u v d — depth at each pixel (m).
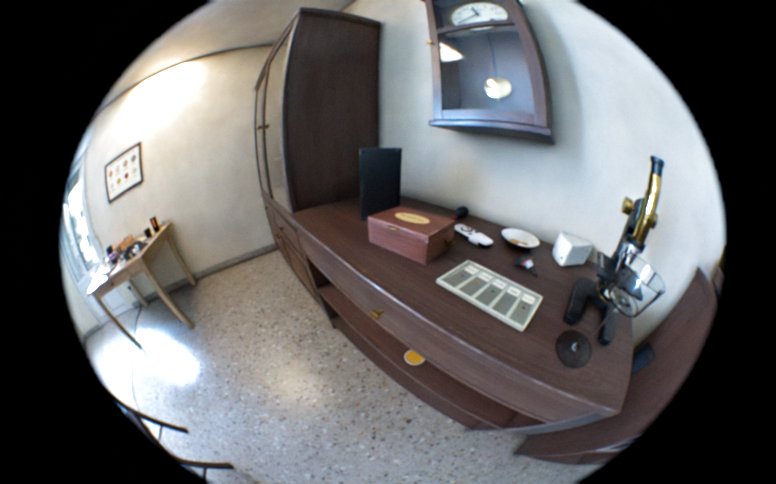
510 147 0.438
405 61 0.478
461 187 0.627
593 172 0.279
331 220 0.582
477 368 0.231
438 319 0.252
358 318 0.696
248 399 0.481
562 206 0.393
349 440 0.397
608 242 0.301
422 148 0.668
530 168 0.424
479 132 0.462
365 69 0.542
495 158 0.491
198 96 0.557
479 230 0.517
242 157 1.248
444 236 0.388
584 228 0.357
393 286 0.318
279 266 1.614
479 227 0.536
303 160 0.632
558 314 0.225
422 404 0.606
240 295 1.214
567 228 0.401
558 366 0.140
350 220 0.579
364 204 0.539
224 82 0.651
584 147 0.268
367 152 0.457
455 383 0.431
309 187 0.702
